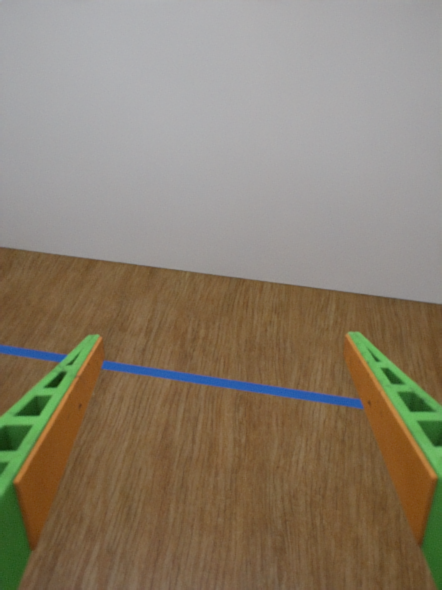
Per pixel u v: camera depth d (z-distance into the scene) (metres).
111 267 0.914
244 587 0.524
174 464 0.626
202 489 0.603
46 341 0.776
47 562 0.539
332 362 0.754
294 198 0.756
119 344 0.774
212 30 0.607
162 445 0.646
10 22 0.645
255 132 0.692
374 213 0.749
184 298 0.855
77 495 0.595
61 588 0.520
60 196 0.838
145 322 0.810
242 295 0.863
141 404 0.692
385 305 0.849
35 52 0.667
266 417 0.680
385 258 0.806
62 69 0.677
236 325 0.809
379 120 0.648
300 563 0.542
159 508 0.585
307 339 0.788
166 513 0.580
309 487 0.607
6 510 0.091
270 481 0.611
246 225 0.810
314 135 0.679
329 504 0.591
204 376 0.730
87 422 0.669
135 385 0.716
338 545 0.557
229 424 0.671
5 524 0.091
